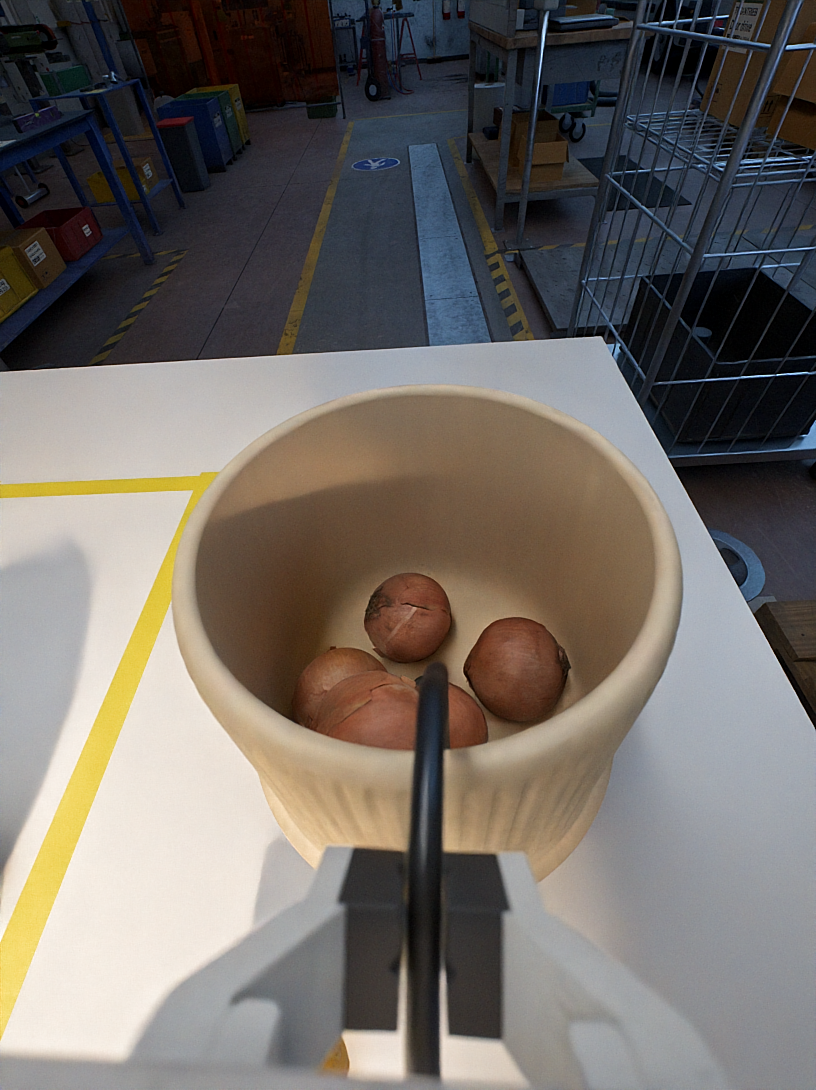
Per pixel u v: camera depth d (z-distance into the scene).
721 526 1.423
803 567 1.310
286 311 2.588
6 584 0.513
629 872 0.316
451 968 0.067
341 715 0.237
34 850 0.347
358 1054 0.270
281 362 0.785
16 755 0.393
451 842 0.181
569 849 0.289
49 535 0.557
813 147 0.951
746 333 1.628
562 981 0.055
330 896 0.068
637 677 0.152
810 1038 0.263
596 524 0.255
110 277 3.095
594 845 0.327
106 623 0.472
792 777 0.345
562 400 0.665
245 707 0.153
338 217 3.599
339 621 0.416
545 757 0.141
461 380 0.715
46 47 5.234
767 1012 0.270
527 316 2.369
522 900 0.068
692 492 1.520
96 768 0.381
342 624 0.416
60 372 0.812
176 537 0.542
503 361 0.742
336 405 0.263
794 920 0.295
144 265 3.199
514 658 0.311
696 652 0.412
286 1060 0.056
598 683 0.287
